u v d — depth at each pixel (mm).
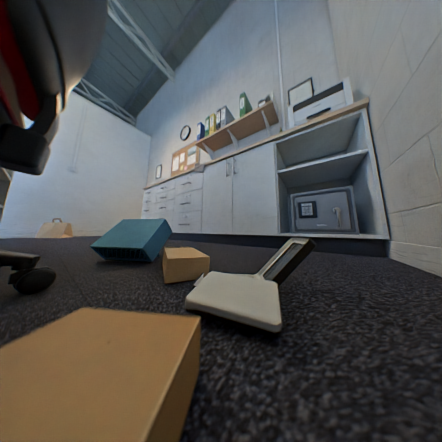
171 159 2850
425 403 103
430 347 153
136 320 124
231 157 1261
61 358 87
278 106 1552
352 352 146
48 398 67
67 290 288
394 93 528
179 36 2659
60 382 74
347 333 173
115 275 383
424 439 85
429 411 98
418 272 432
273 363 133
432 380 119
